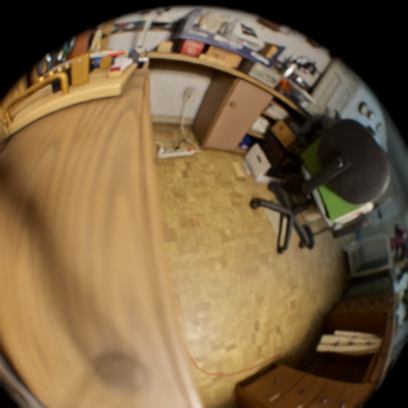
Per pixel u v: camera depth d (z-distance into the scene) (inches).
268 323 32.16
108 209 2.73
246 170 43.69
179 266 29.99
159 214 3.12
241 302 31.63
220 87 23.41
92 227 2.55
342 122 9.52
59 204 2.41
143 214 2.99
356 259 49.91
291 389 15.26
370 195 10.11
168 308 2.60
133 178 3.07
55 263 2.13
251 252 35.87
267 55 9.12
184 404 1.98
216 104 27.57
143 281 2.59
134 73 5.41
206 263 31.76
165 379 2.13
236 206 38.37
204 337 27.31
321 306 40.53
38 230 2.11
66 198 2.49
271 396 16.03
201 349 26.37
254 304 32.42
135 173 3.11
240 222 37.29
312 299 39.42
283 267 38.07
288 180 46.05
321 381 12.07
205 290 30.14
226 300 30.80
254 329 30.71
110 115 3.47
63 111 2.99
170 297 2.69
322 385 10.75
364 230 84.23
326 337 25.07
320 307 40.20
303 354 32.88
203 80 25.81
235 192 39.74
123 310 2.35
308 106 24.60
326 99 17.86
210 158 41.03
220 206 36.79
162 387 2.04
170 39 9.40
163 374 2.16
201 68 20.29
